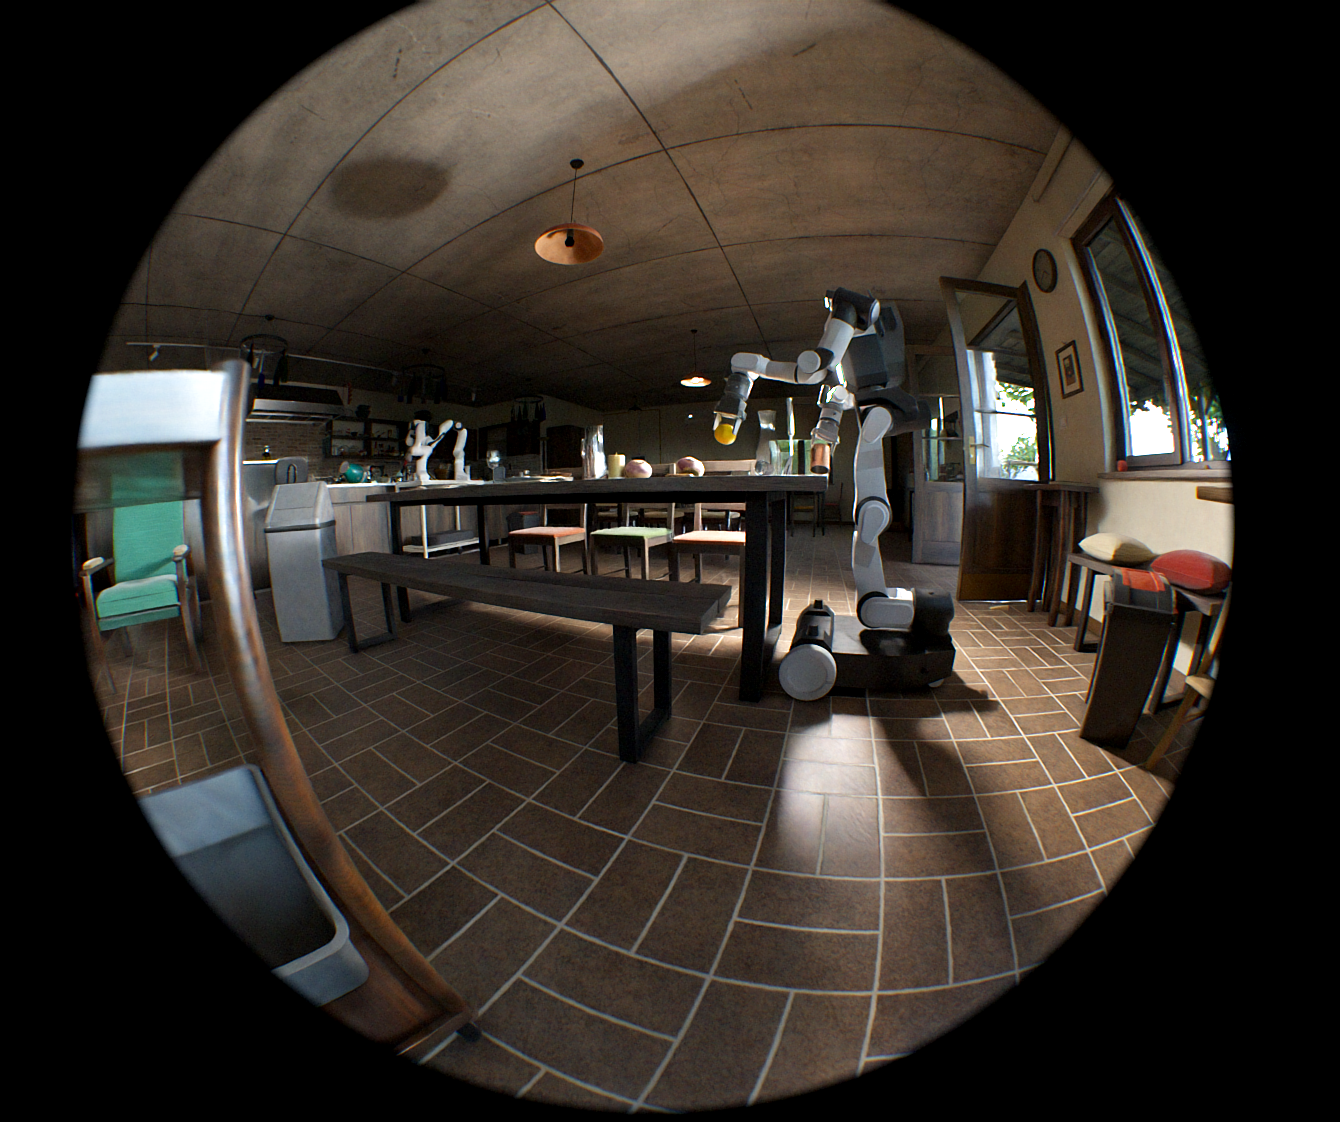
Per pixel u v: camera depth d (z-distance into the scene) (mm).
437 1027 145
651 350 5542
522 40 721
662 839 692
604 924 466
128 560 792
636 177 1923
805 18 551
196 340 2095
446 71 791
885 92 883
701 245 2787
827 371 1243
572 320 4333
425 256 2498
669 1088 135
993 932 250
